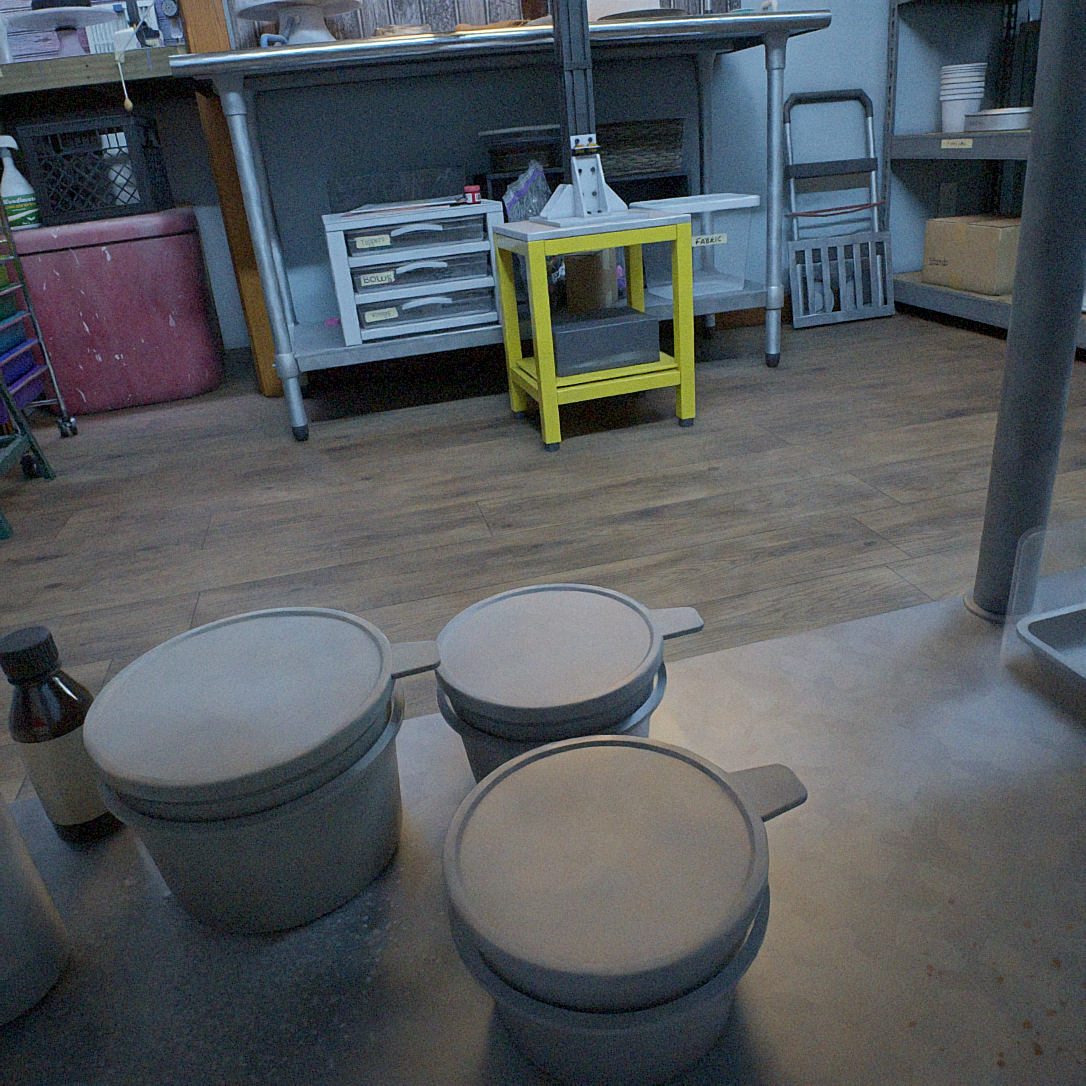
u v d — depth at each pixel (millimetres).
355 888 422
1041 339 516
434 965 384
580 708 417
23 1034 364
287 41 2042
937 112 2782
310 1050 350
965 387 2080
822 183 2784
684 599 1262
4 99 2827
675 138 2333
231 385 2805
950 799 447
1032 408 534
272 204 2324
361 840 415
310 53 1766
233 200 2372
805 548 1375
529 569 1396
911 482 1578
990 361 2272
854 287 2828
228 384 2823
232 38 2232
